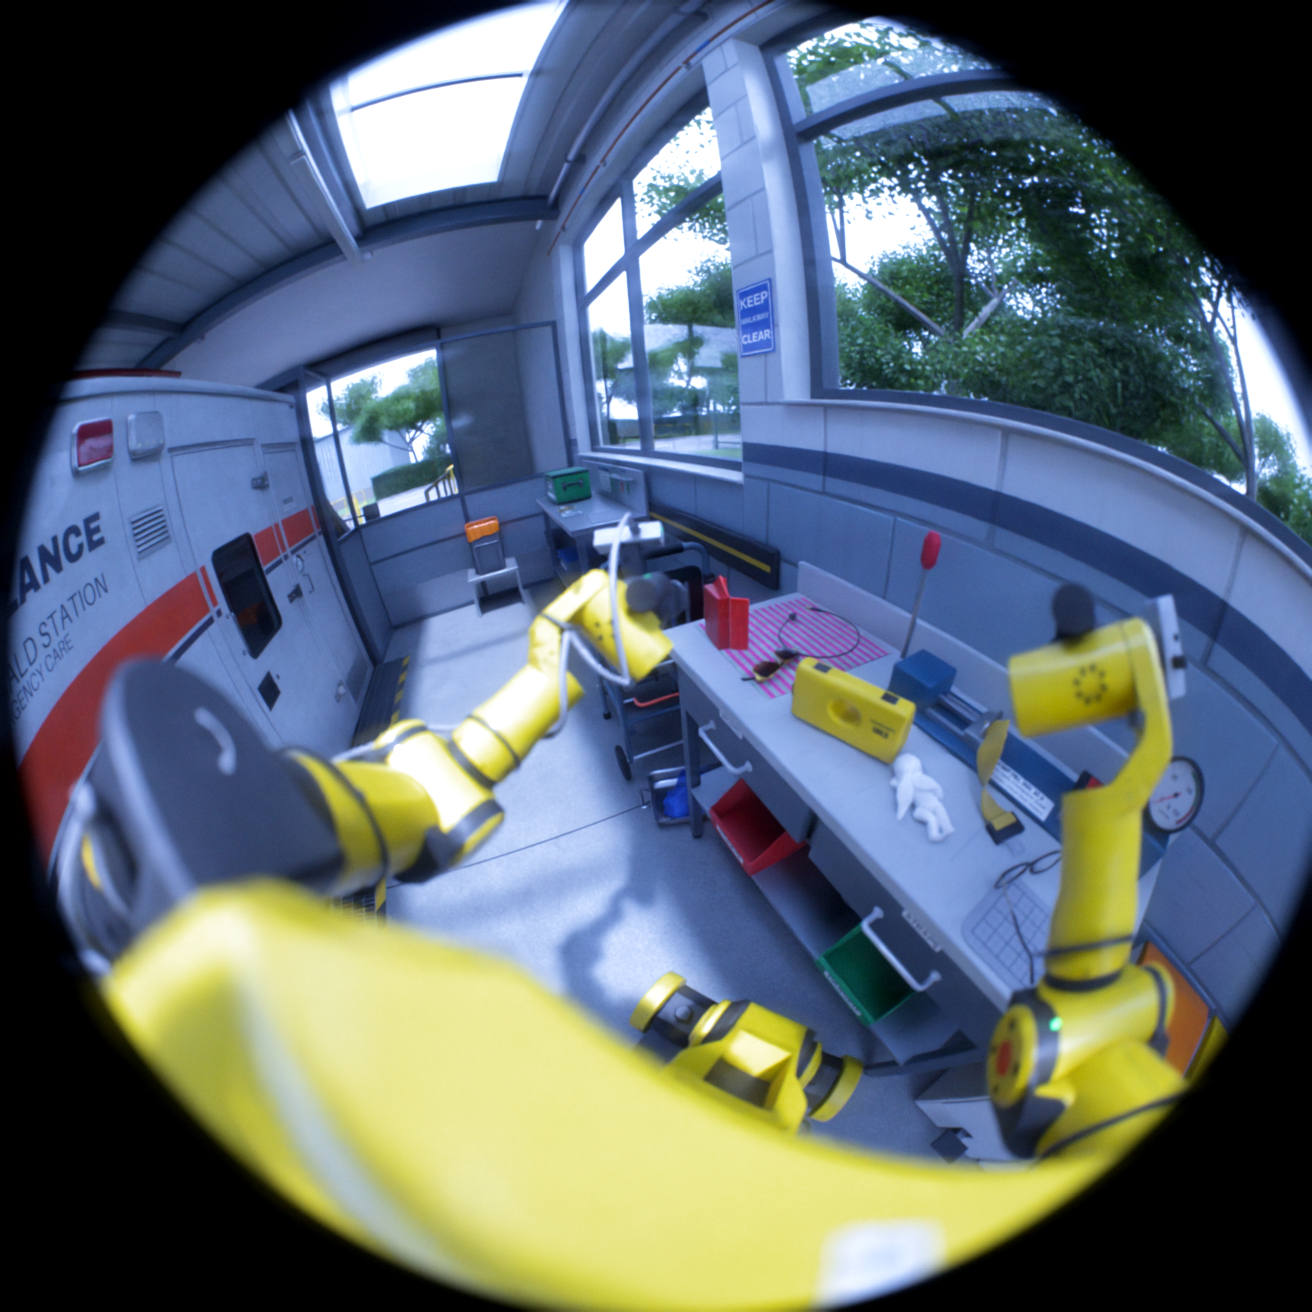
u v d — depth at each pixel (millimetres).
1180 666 162
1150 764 126
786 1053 356
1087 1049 63
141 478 358
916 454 657
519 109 543
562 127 803
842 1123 514
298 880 83
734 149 528
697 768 1207
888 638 862
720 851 1354
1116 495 330
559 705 392
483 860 1332
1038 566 504
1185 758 227
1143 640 145
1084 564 421
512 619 3031
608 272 1675
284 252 791
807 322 832
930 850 445
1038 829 420
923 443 632
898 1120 471
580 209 1455
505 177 1197
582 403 2715
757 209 635
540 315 2902
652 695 2138
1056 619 197
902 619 808
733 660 854
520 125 691
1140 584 332
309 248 945
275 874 73
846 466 833
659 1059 658
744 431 1116
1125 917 107
